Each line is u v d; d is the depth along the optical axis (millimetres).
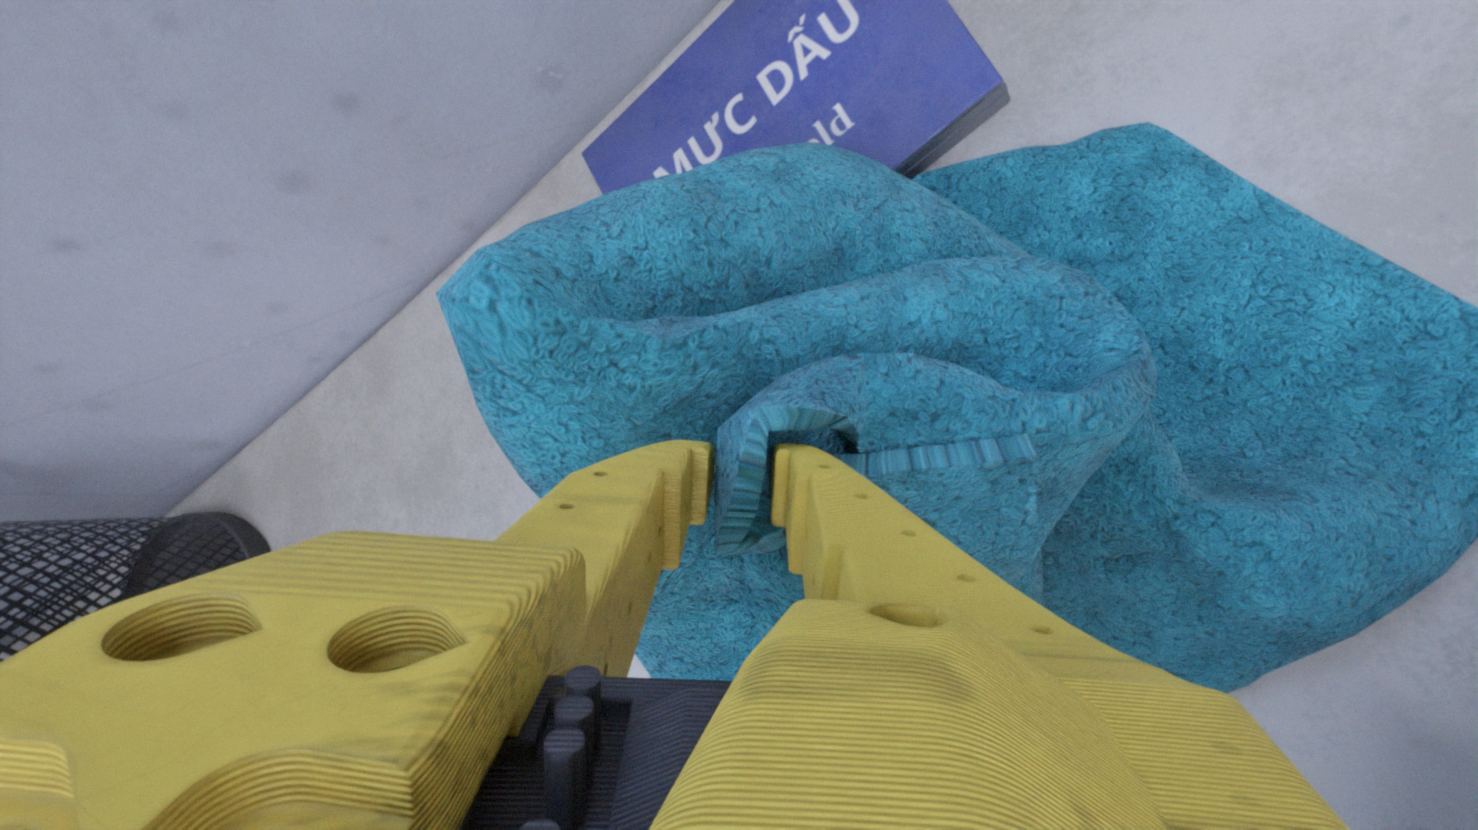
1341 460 178
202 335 304
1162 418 200
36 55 209
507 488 298
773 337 129
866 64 232
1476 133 186
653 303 135
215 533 362
